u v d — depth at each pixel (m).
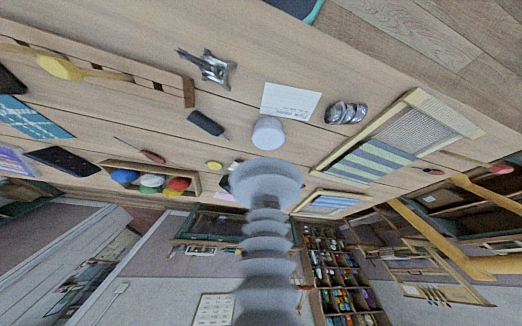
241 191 0.055
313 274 1.971
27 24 0.169
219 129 0.290
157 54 0.207
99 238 2.148
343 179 0.428
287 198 0.057
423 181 0.474
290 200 0.059
